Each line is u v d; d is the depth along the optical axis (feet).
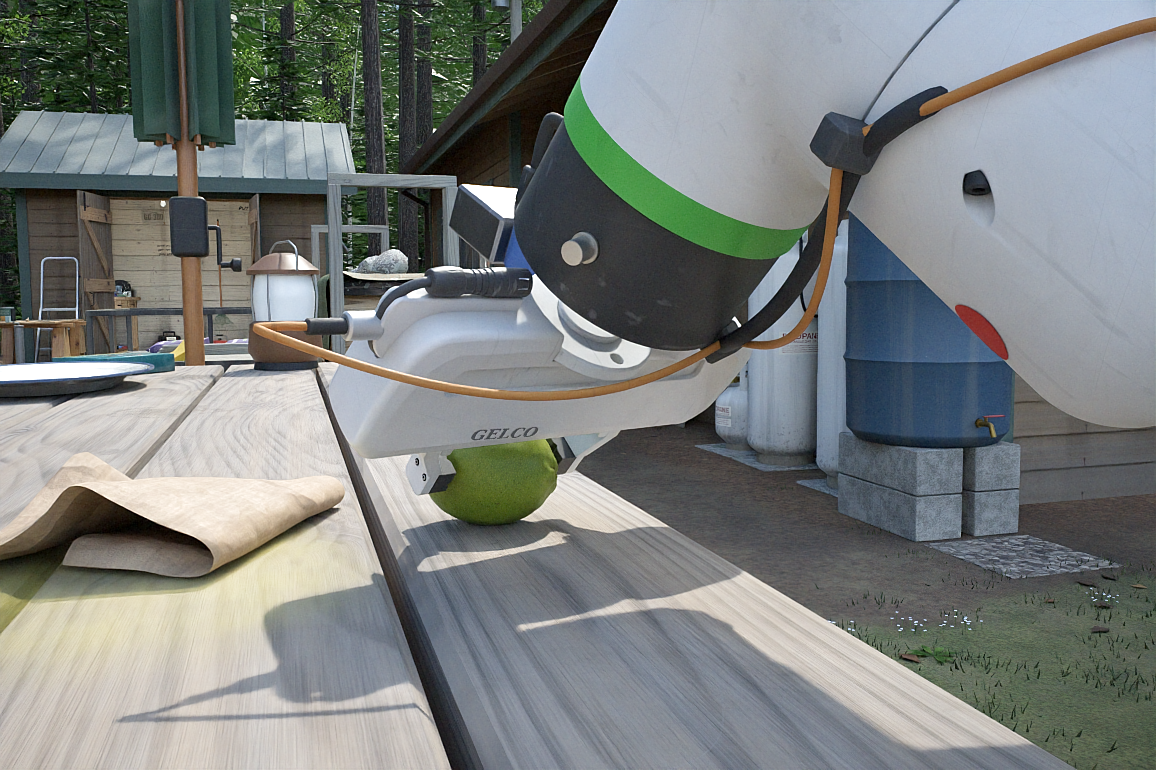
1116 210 0.753
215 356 22.284
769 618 1.140
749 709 0.890
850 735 0.836
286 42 63.937
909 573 9.762
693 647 1.048
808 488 14.082
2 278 64.623
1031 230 0.796
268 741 0.835
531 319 1.282
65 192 33.878
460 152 39.938
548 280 1.210
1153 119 0.745
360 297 10.929
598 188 1.126
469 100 28.208
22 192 33.456
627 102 1.065
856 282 11.466
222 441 2.603
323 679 0.970
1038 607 8.673
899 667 0.987
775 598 1.214
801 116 0.952
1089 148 0.762
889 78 0.860
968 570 9.848
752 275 1.193
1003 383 11.115
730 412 17.206
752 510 12.678
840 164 0.869
